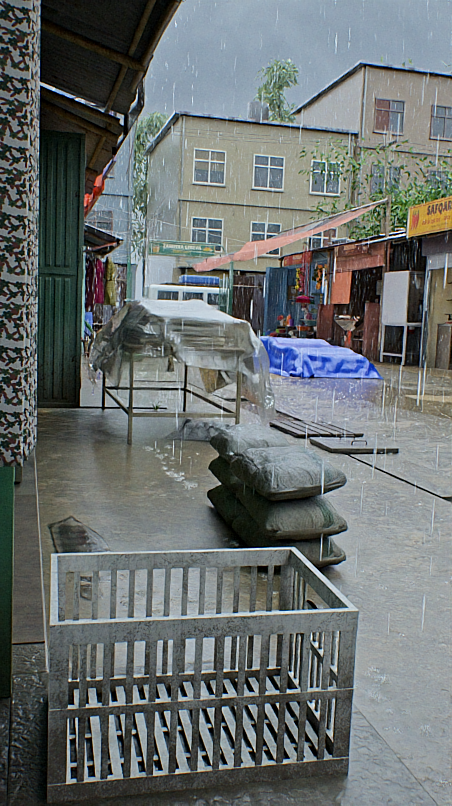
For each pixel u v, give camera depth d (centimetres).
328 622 129.6
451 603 223.1
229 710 151.4
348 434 533.4
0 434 120.9
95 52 466.8
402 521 313.6
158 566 158.0
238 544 272.2
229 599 218.7
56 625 119.4
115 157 714.4
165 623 123.3
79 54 517.3
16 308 119.4
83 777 123.5
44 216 591.1
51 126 711.8
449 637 198.3
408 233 1330.8
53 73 572.1
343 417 650.6
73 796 123.2
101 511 309.7
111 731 142.0
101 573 235.6
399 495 361.0
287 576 165.3
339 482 242.6
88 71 542.1
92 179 874.8
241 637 126.7
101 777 124.1
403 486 381.9
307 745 140.0
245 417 624.0
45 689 159.0
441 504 346.4
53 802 122.6
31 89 120.8
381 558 263.4
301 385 962.1
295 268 2244.8
